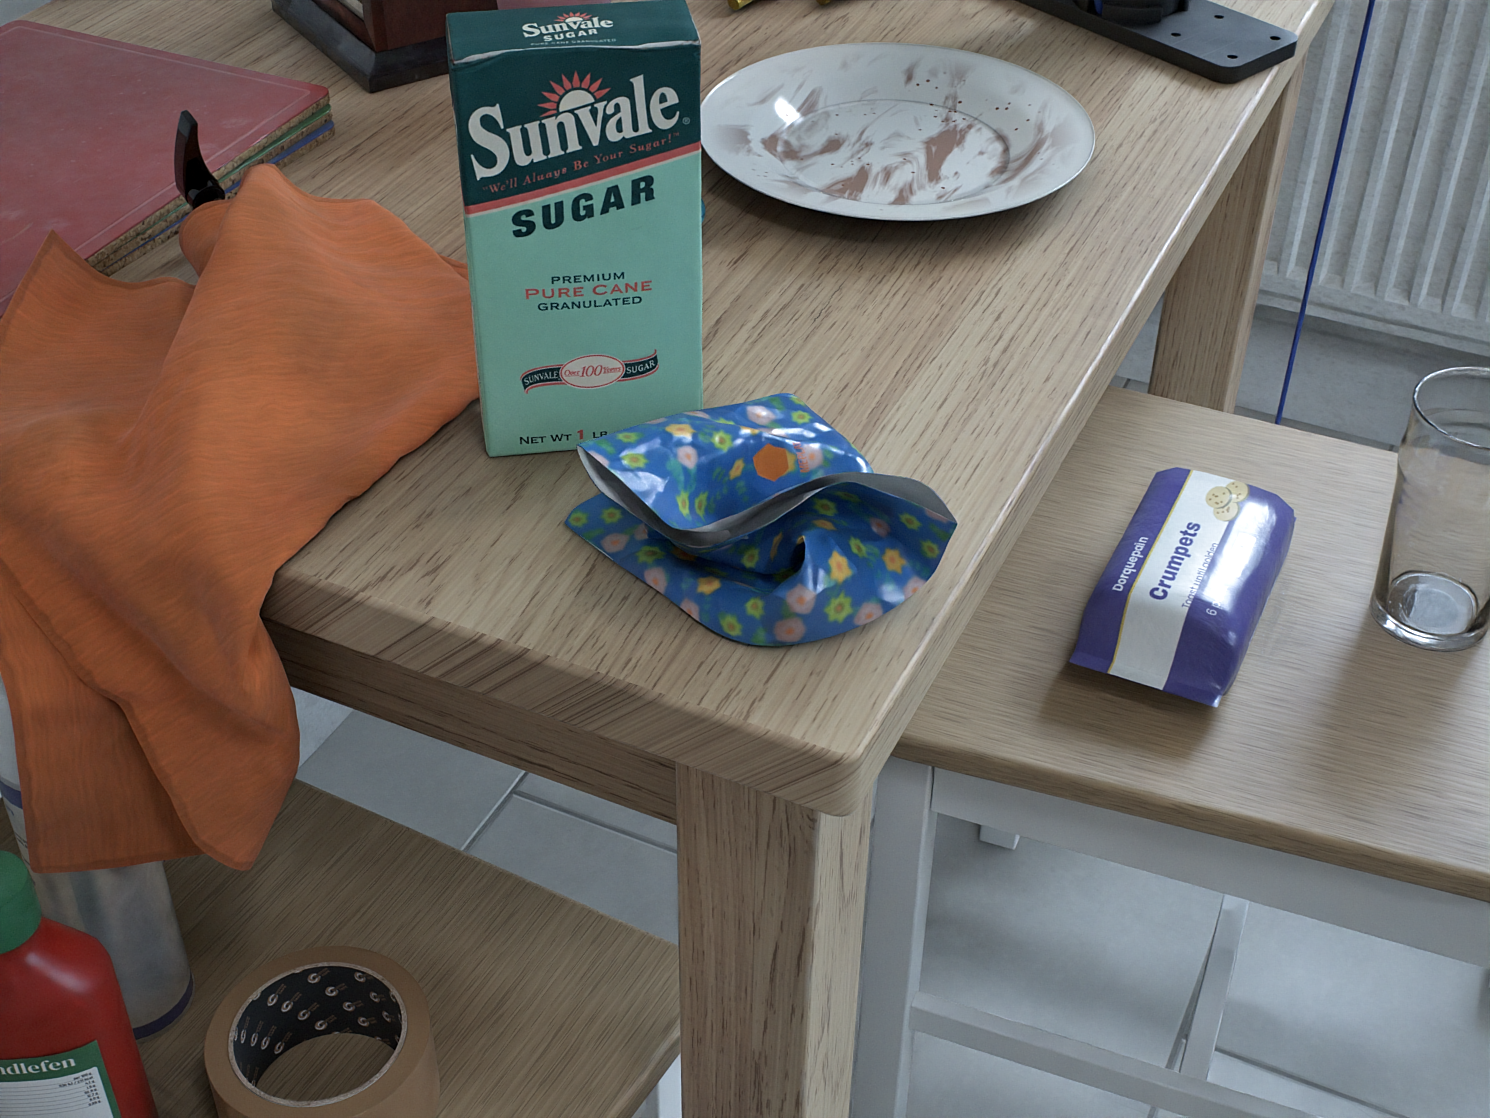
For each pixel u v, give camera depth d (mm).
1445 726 1087
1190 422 1326
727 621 687
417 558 727
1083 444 1304
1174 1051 1460
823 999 783
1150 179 977
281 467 761
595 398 764
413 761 1699
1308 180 1900
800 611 676
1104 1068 1215
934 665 709
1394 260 1908
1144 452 1297
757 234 927
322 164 981
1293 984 1512
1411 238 1893
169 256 905
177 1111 877
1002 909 1570
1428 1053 1461
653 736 679
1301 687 1112
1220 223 1368
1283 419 2137
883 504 690
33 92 1003
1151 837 1080
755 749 659
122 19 1123
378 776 1684
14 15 1164
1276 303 1997
